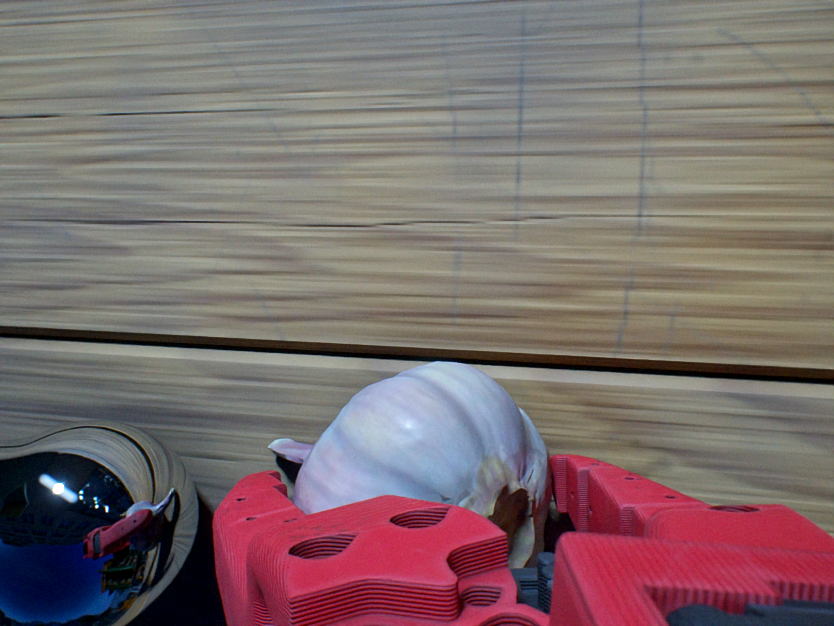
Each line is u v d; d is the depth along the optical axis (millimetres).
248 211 152
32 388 169
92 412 166
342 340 149
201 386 158
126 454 132
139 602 127
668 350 134
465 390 109
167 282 158
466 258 142
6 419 172
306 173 148
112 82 157
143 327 161
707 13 127
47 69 160
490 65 137
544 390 140
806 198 126
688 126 130
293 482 155
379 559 50
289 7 145
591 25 132
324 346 152
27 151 164
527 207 138
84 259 163
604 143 133
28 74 162
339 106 145
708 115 129
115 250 160
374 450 100
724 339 131
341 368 150
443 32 138
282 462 155
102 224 161
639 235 133
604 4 131
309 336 151
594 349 137
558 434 140
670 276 133
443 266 143
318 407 152
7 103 164
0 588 117
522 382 141
